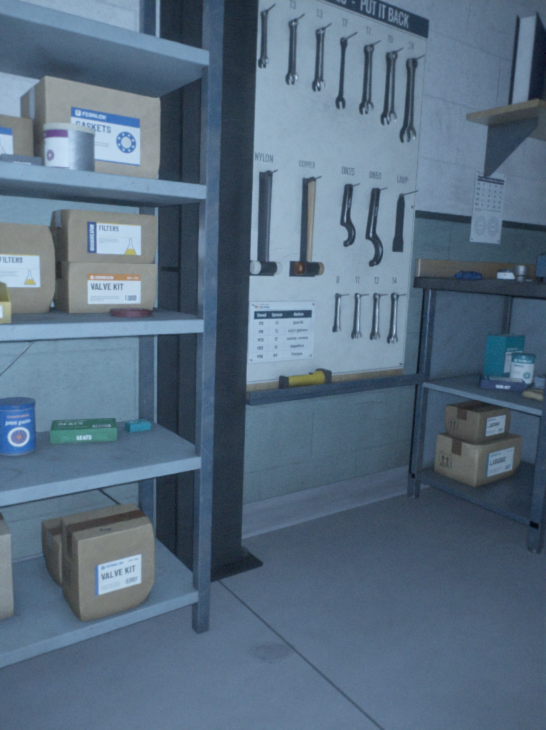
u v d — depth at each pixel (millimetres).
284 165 1876
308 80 1878
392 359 2301
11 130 1251
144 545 1387
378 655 1447
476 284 2071
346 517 2227
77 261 1385
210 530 1468
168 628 1520
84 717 1218
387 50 2046
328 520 2195
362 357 2205
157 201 1427
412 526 2172
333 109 1952
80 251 1384
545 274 2038
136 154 1363
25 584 1479
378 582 1780
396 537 2079
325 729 1211
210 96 1290
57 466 1319
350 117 1998
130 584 1382
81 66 1320
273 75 1803
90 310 1419
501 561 1937
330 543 2015
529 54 2171
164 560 1622
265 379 1963
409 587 1759
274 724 1219
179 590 1479
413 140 2184
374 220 2102
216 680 1339
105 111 1308
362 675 1374
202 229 1345
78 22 1116
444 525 2191
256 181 1826
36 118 1300
